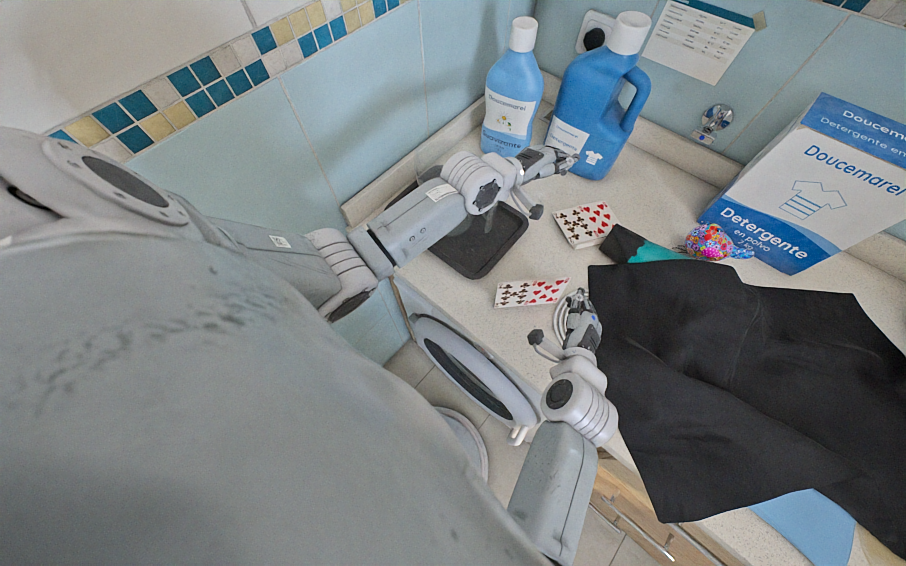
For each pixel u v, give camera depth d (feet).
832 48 1.630
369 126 1.898
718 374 1.739
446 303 2.003
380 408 0.239
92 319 0.190
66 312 0.188
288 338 0.259
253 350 0.222
